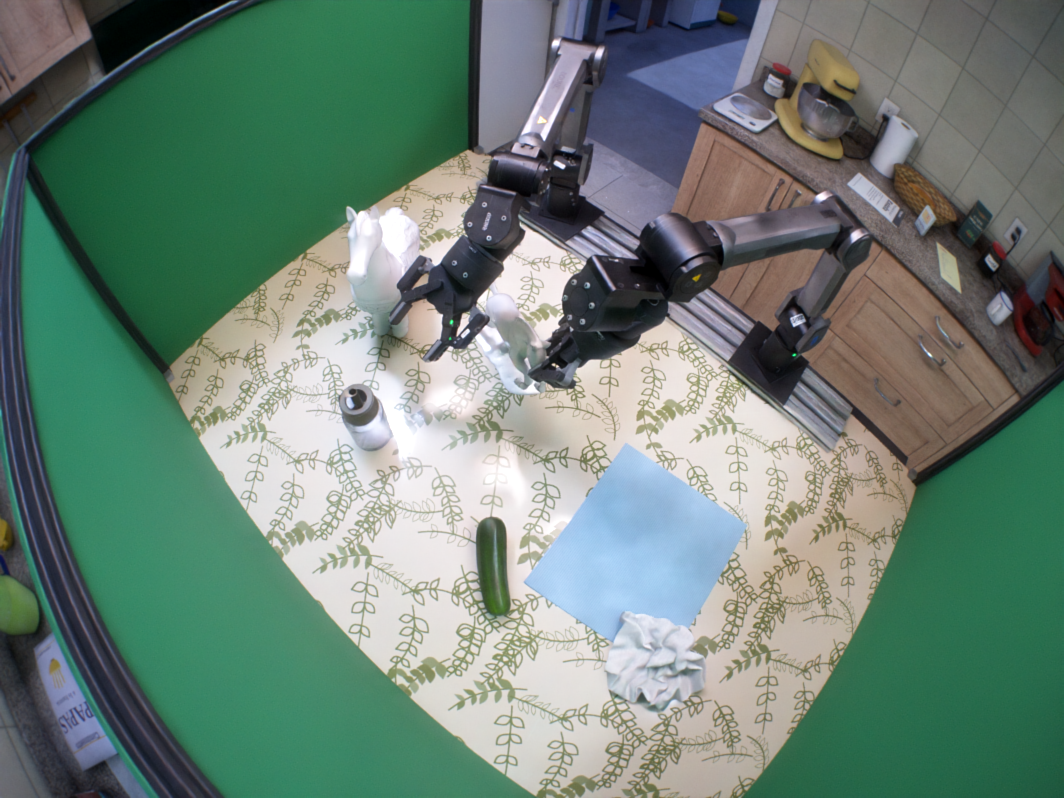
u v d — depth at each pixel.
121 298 0.654
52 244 0.388
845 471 0.876
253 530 0.688
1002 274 1.246
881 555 0.796
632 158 2.589
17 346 0.178
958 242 1.273
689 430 0.890
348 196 1.007
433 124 1.048
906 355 1.404
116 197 0.527
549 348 0.718
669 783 0.600
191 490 0.510
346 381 0.879
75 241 0.482
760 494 0.843
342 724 0.342
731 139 1.390
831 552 0.797
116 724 0.098
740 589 0.762
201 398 0.834
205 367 0.865
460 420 0.864
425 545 0.761
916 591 0.618
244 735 0.195
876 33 1.057
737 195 1.539
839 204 0.543
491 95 2.125
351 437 0.832
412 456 0.827
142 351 0.744
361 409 0.724
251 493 0.765
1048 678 0.210
